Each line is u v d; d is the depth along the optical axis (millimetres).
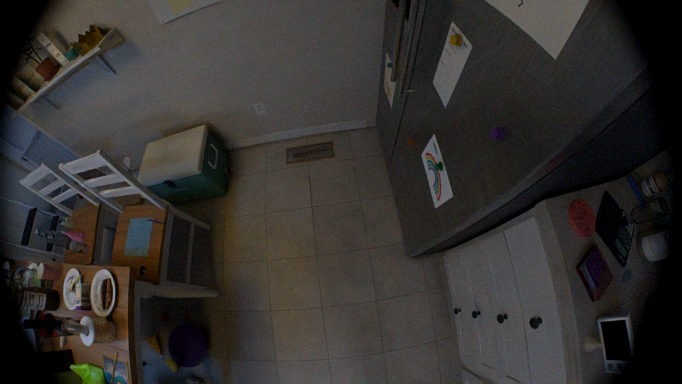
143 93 1032
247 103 1308
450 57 462
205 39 867
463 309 921
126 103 1050
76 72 730
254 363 1071
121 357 466
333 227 1385
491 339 659
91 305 538
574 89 181
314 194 1482
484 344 714
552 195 468
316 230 1385
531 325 432
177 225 1461
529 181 325
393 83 964
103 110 1027
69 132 1060
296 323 1166
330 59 1110
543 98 237
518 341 506
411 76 747
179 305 1223
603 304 302
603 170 350
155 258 907
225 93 1201
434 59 544
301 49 1031
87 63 722
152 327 1155
